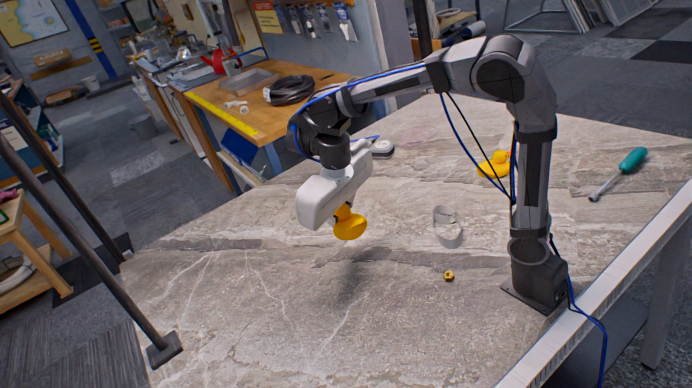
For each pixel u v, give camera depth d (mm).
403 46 1610
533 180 567
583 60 3647
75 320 2259
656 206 805
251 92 1993
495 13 5822
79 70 8241
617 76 3218
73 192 970
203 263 1000
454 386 599
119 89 7697
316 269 884
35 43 7725
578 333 650
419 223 934
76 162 4606
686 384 1284
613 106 2841
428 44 1483
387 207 1016
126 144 4731
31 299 2531
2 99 845
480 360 623
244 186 2777
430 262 822
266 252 977
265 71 2155
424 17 1434
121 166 4152
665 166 899
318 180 718
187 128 3426
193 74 2670
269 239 1019
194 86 2395
